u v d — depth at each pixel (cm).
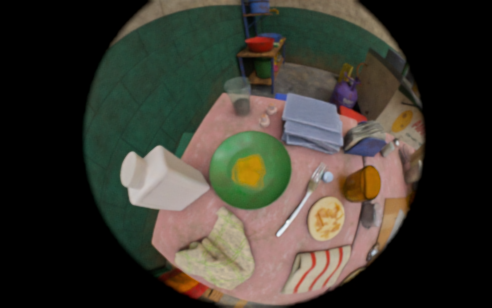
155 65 40.6
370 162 23.2
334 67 166.3
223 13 65.4
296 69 184.4
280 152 27.4
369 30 60.1
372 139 18.1
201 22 52.8
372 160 23.3
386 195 16.0
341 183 22.6
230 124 35.7
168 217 21.6
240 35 107.6
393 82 34.5
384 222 11.3
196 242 17.3
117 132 29.2
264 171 26.7
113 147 27.2
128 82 28.8
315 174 25.1
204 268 11.4
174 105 64.8
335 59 151.6
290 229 19.3
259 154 29.3
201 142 33.4
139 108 40.4
